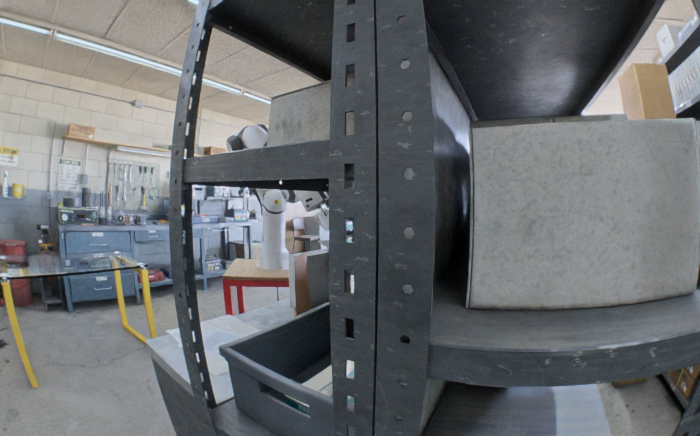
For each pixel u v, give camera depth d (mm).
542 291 202
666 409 539
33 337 1010
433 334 187
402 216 190
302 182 597
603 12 242
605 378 110
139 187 3223
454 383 440
